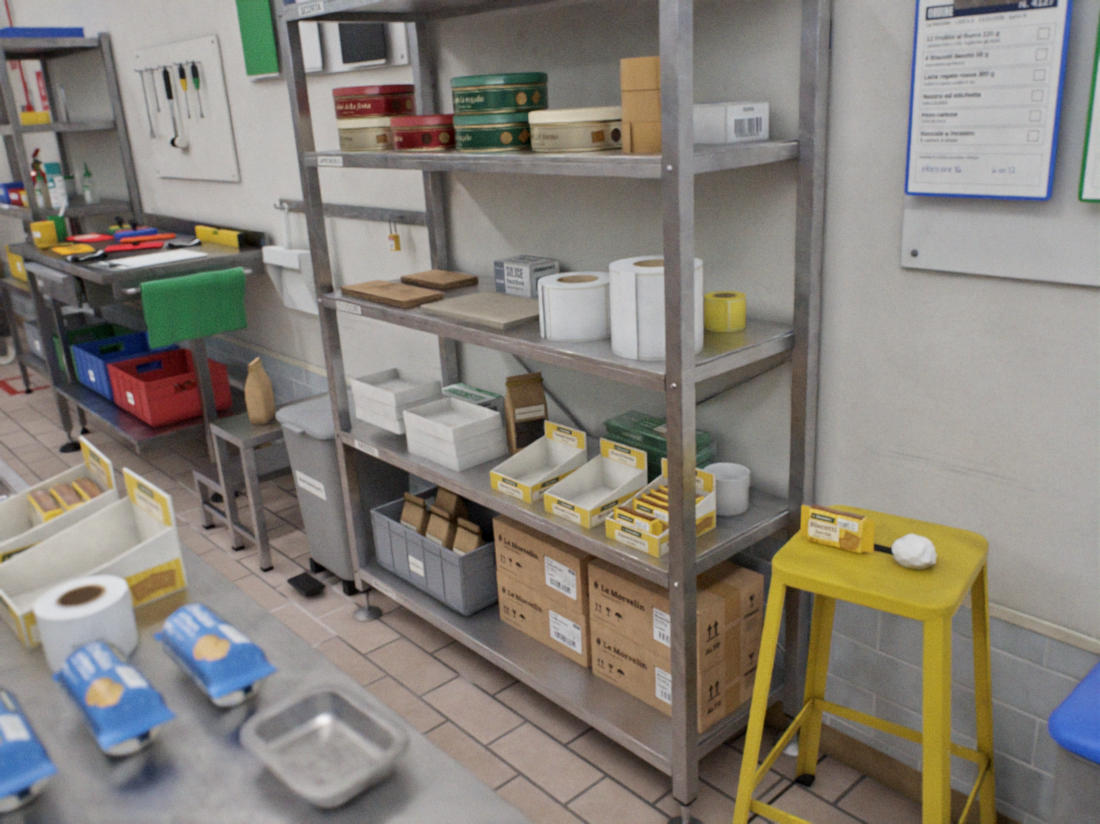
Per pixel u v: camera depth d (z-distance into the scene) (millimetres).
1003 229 1433
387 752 713
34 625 933
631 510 1726
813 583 1408
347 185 2874
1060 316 1416
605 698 1948
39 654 925
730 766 1964
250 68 3078
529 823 673
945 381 1580
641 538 1695
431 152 1889
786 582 1436
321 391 3353
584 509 1797
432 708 2208
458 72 2338
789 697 1965
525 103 1765
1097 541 1459
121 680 772
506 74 1737
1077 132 1324
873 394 1689
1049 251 1391
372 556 2742
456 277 2351
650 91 1463
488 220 2397
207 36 3336
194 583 1047
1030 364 1467
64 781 744
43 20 4656
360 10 2181
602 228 2098
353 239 2929
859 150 1592
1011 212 1418
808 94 1584
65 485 1184
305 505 2783
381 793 711
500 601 2243
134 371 3675
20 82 5226
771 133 1712
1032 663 1584
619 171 1473
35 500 1143
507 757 2030
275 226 3311
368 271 2909
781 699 2041
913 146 1470
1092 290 1374
